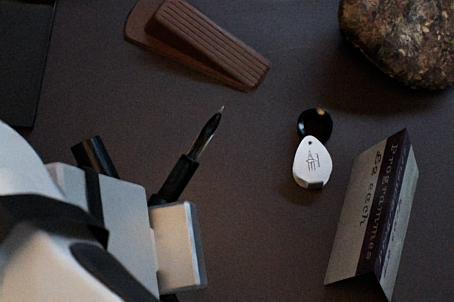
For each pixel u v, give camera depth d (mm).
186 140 661
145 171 652
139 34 687
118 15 698
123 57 685
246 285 622
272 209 641
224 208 642
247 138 661
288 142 659
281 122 665
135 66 682
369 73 678
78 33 692
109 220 303
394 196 578
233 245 632
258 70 673
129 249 316
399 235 613
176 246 343
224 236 635
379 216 571
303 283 622
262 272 625
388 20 638
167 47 683
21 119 665
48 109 670
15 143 239
